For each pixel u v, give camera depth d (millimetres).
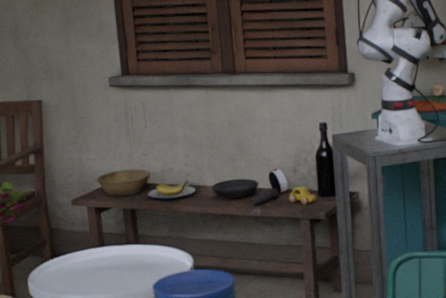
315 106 5246
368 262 5279
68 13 5794
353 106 5155
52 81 5936
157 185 5377
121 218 5913
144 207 5270
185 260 3763
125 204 5319
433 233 4517
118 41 5687
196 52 5512
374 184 4037
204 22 5667
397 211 4695
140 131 5738
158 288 2448
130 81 5611
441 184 4576
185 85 5554
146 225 5847
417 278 2993
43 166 5865
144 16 5859
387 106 4174
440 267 2976
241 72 5397
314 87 5227
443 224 4609
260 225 5524
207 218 5660
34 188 6151
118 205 5339
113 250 3912
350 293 4482
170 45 5568
